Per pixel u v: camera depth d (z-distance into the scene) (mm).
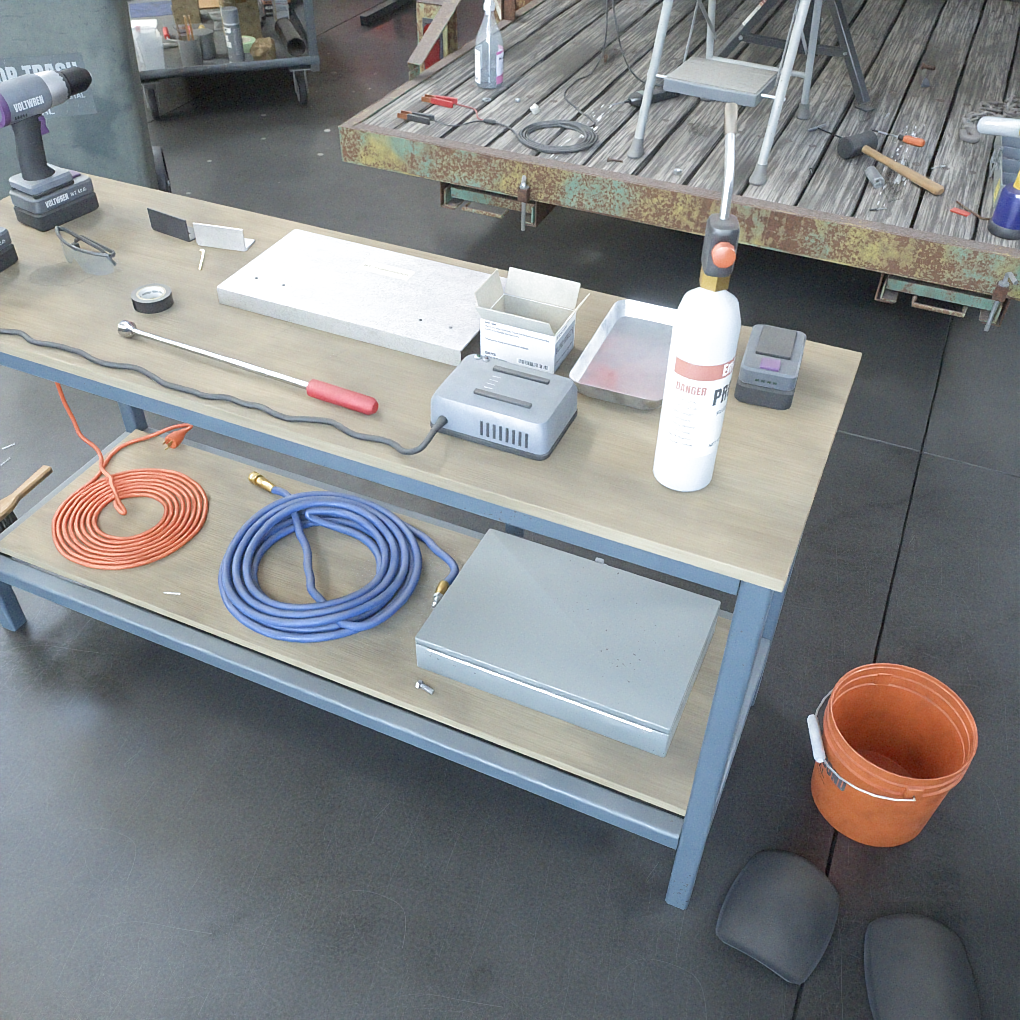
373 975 1582
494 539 1902
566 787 1611
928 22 3738
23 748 1889
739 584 1201
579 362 1399
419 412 1358
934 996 1508
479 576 1828
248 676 1800
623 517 1204
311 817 1789
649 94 2699
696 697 1726
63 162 2793
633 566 2274
